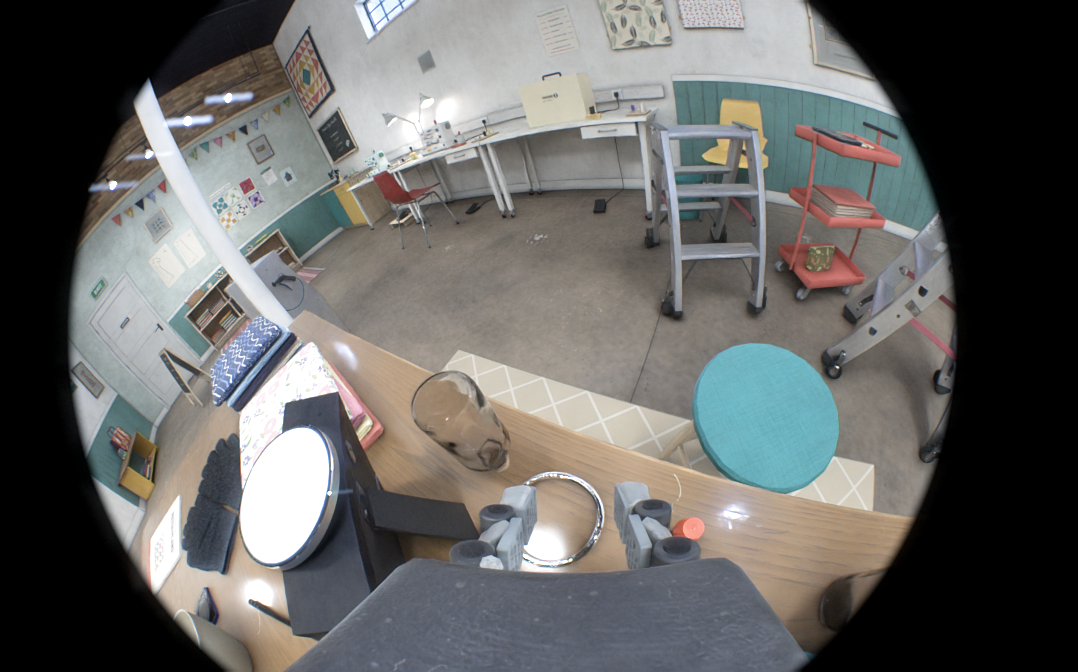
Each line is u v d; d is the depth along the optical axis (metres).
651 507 0.080
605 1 1.166
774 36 0.752
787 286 1.088
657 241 1.578
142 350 2.190
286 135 3.472
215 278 3.174
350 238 4.159
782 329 0.955
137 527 0.983
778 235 1.361
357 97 2.900
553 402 1.105
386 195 2.413
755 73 1.050
